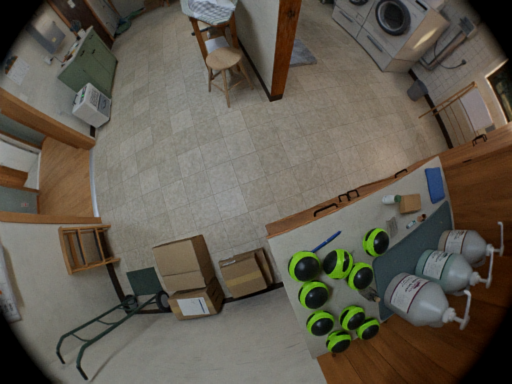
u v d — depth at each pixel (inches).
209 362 20.48
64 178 57.64
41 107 24.14
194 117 59.61
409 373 5.42
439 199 19.01
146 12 78.44
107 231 53.88
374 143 57.68
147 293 50.26
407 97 61.63
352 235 19.04
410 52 45.01
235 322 34.44
